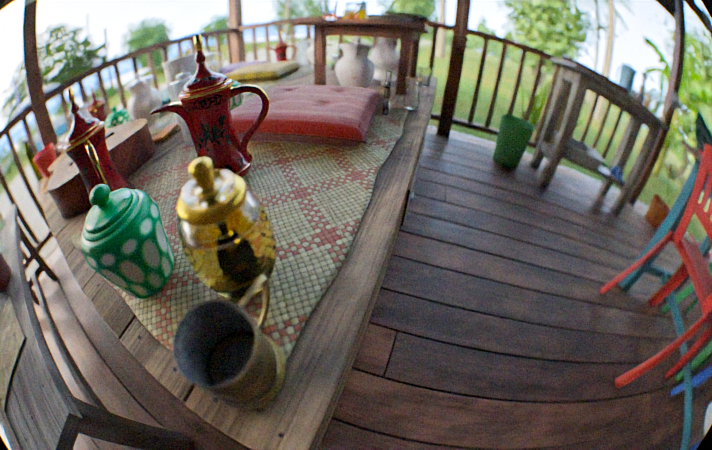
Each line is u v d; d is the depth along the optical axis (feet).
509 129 4.112
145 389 1.440
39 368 0.308
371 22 2.300
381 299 2.408
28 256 1.646
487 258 2.811
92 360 1.426
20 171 1.331
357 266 0.994
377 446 1.389
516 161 4.452
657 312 1.765
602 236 3.130
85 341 1.546
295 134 1.659
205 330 0.604
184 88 0.996
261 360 0.510
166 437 0.945
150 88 2.026
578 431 1.108
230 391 0.448
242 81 3.737
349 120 1.637
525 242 3.033
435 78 4.491
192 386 0.590
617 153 3.566
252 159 1.479
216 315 0.608
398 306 2.350
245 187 0.670
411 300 2.400
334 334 0.779
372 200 1.312
